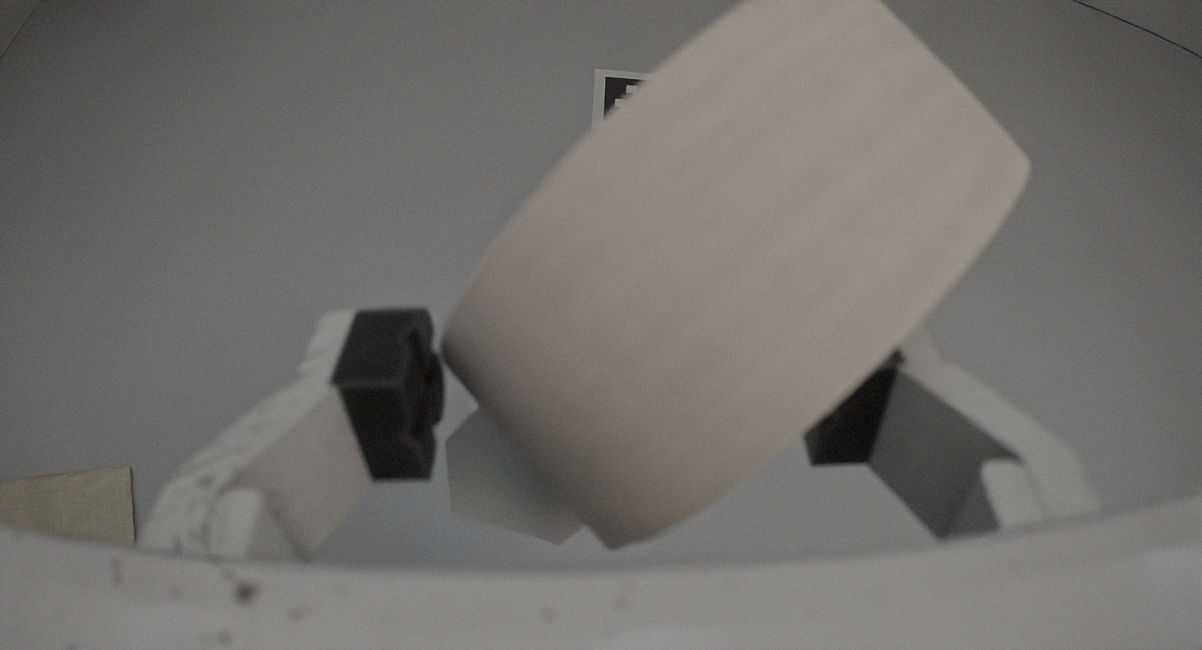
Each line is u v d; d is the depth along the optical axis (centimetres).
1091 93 50.1
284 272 37.1
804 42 7.1
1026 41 52.3
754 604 5.1
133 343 34.6
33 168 40.3
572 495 9.4
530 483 16.7
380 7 47.8
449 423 33.7
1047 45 52.6
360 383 8.5
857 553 5.5
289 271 37.1
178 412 33.0
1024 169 7.7
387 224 38.8
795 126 6.9
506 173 40.8
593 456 8.4
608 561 31.1
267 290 36.5
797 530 32.1
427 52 45.5
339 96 43.3
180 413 33.0
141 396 33.3
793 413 6.9
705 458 7.4
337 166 40.6
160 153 40.9
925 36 50.3
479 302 8.4
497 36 46.5
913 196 6.8
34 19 49.0
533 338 8.1
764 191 6.9
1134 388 36.5
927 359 8.2
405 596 5.3
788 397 6.9
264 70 44.5
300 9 47.7
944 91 7.5
